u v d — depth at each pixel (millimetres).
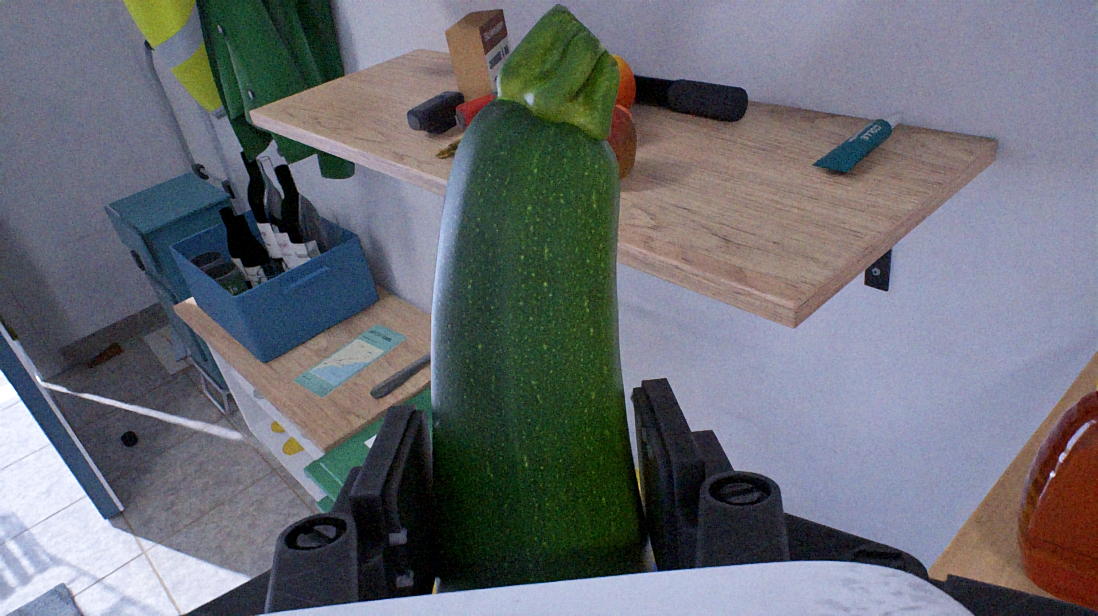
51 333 2515
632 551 146
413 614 86
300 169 1805
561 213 134
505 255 134
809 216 555
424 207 1418
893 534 909
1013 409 713
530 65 139
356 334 1586
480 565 142
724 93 714
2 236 2342
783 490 1025
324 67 1382
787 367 909
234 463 2029
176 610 1655
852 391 850
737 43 748
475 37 806
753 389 973
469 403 140
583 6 877
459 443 142
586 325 139
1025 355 679
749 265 514
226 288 1656
